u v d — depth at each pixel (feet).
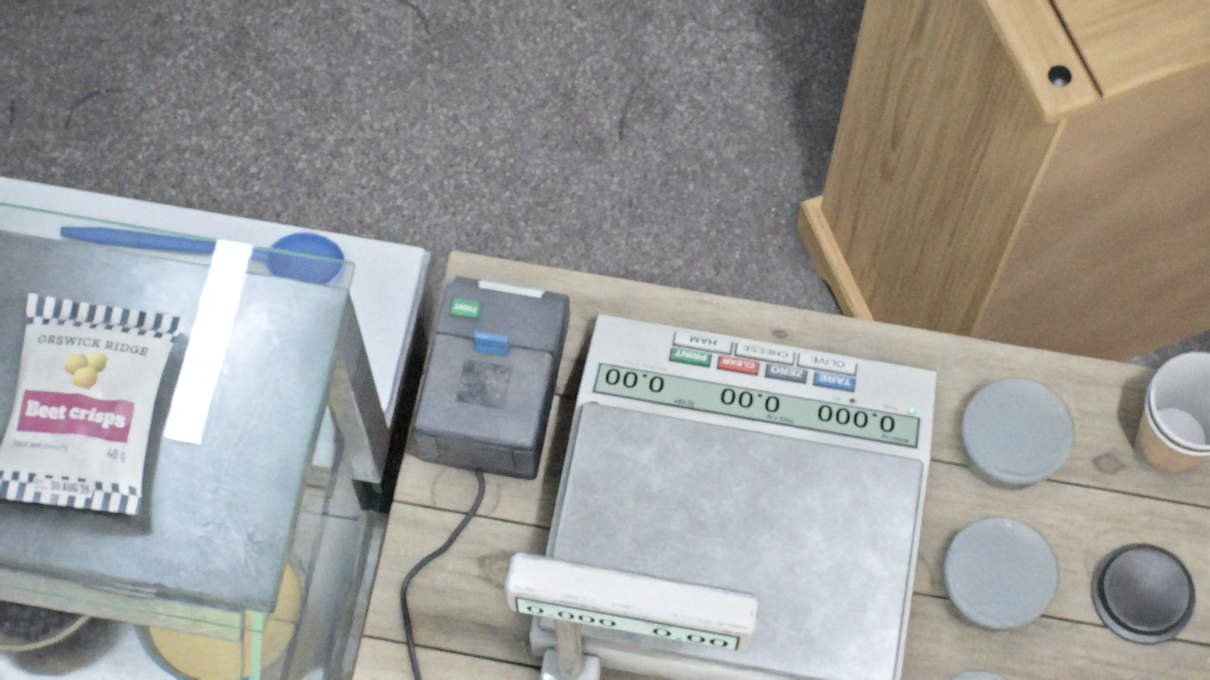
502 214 10.290
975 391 6.791
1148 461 6.632
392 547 6.609
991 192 7.630
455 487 6.680
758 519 6.302
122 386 5.480
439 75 10.572
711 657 6.154
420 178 10.363
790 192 10.327
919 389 6.626
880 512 6.308
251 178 10.367
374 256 6.974
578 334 6.869
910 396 6.603
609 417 6.422
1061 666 6.461
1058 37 6.763
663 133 10.448
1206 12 6.794
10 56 10.622
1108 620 6.491
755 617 5.326
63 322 5.584
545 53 10.616
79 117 10.494
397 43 10.640
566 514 6.310
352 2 10.728
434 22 10.684
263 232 7.008
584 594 5.335
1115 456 6.708
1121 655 6.473
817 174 10.362
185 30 10.673
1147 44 6.752
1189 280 8.930
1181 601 6.483
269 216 10.291
